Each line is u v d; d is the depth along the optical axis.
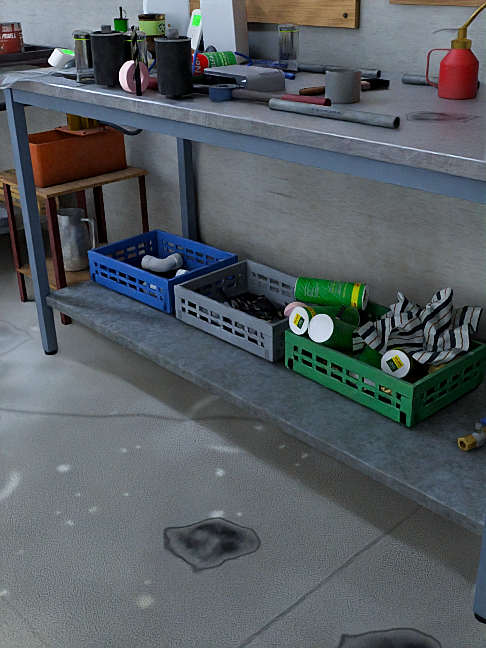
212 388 1.874
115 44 1.782
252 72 1.712
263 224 2.493
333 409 1.749
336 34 2.054
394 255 2.146
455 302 2.047
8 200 2.664
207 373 1.912
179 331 2.129
